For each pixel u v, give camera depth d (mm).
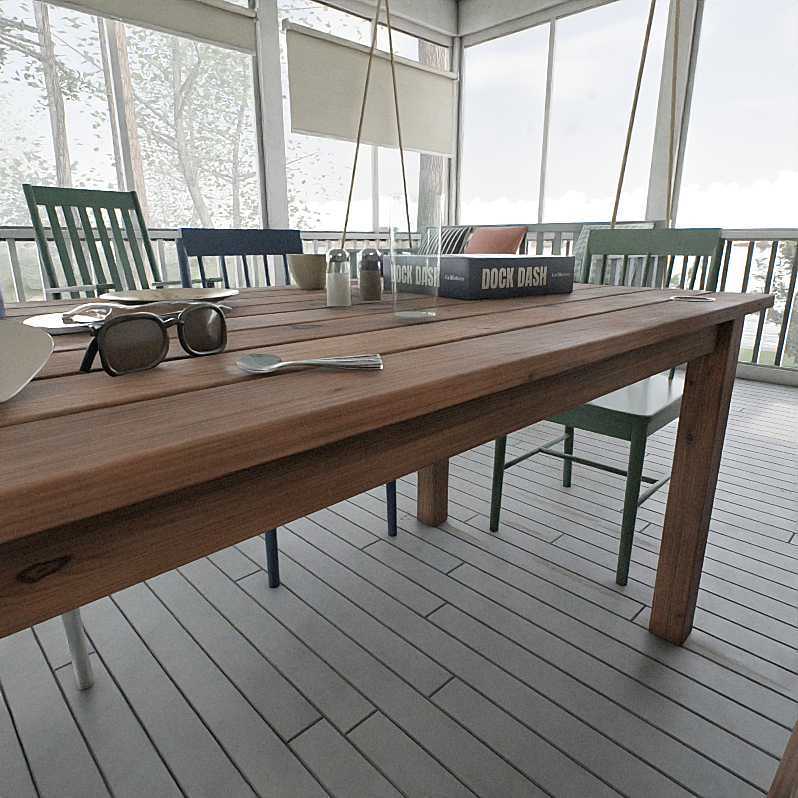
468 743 956
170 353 496
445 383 407
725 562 1494
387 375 415
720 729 983
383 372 424
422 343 544
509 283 978
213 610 1301
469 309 815
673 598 1170
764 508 1796
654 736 970
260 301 925
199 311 482
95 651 1174
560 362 520
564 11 3882
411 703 1039
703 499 1087
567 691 1067
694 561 1125
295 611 1297
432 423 490
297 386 383
